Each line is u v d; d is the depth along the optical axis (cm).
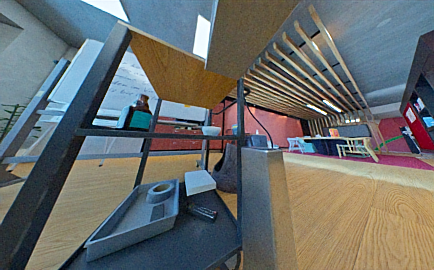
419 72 128.6
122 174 90.6
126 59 88.2
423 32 135.4
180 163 137.8
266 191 18.4
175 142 206.8
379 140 482.5
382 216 46.0
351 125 441.9
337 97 326.5
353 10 114.9
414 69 136.4
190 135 24.5
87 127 17.1
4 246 11.0
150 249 23.0
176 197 38.3
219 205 39.1
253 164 22.7
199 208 35.2
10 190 59.7
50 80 62.7
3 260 10.8
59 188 14.5
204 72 37.3
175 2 112.0
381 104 381.9
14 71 120.1
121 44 21.6
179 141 211.3
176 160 156.7
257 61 191.7
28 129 56.5
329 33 139.6
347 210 49.6
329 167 136.7
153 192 41.1
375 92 294.9
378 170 127.5
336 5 111.1
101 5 114.8
